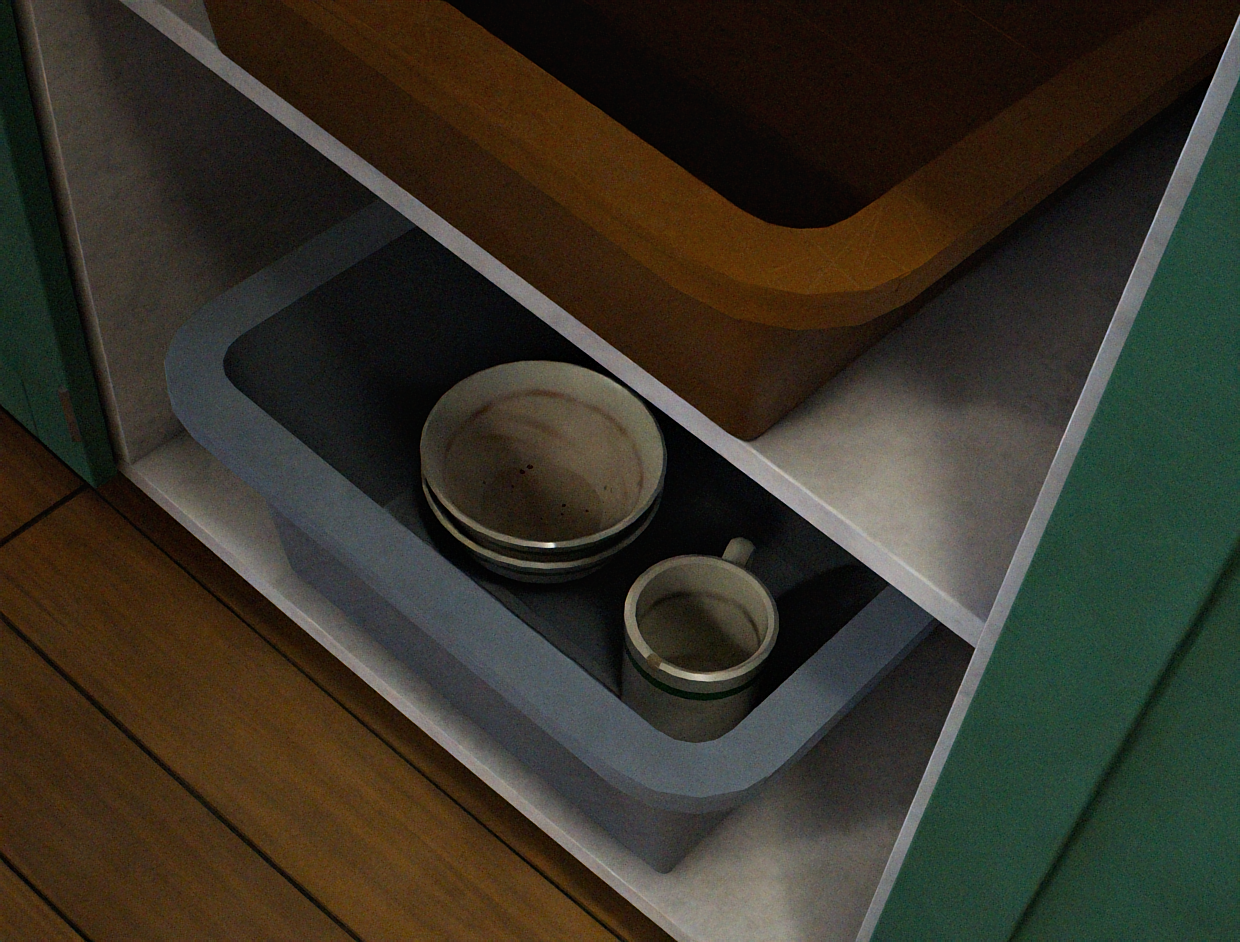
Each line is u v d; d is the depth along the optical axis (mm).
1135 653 553
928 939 754
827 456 674
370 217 930
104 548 1112
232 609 1118
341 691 1107
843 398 692
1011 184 592
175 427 1027
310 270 900
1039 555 549
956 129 790
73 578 1095
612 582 1059
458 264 983
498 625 821
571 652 1026
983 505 682
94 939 981
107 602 1093
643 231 539
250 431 839
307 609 997
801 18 804
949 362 717
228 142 910
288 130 945
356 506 833
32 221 839
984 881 695
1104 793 623
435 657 944
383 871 1053
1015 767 632
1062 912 690
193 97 866
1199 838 608
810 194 743
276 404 918
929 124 787
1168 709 573
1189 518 501
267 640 1114
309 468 837
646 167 551
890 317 692
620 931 1075
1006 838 666
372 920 1035
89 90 803
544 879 1079
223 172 922
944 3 838
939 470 685
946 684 1089
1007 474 694
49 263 867
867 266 553
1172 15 670
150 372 976
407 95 625
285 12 636
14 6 750
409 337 982
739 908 975
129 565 1111
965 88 807
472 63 556
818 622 1084
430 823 1077
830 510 662
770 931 972
